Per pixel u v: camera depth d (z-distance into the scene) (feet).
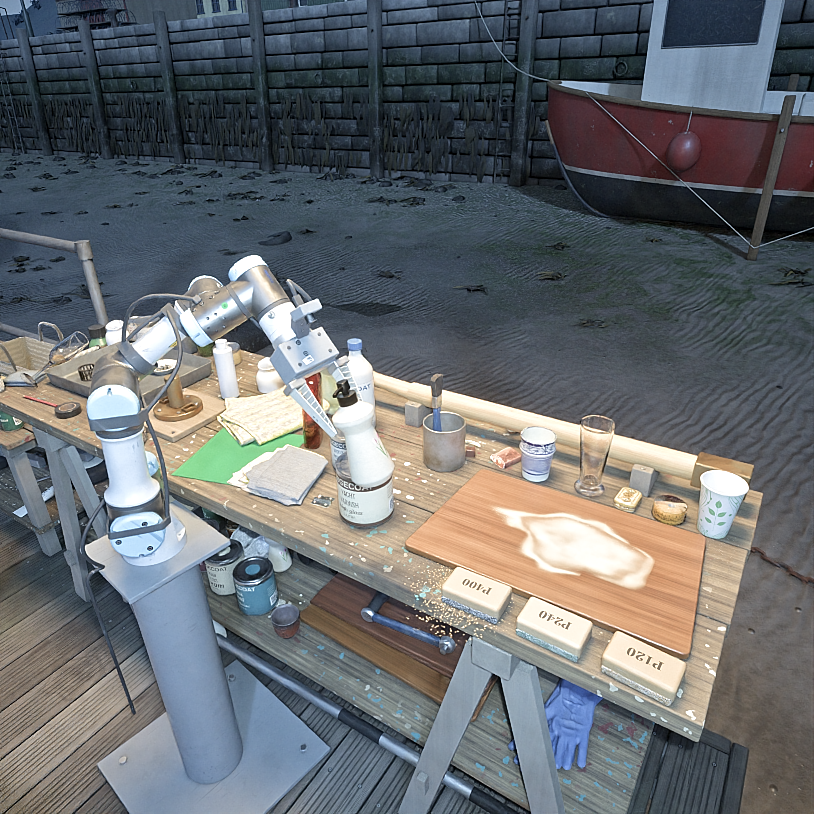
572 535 3.741
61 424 5.256
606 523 3.840
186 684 4.503
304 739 5.391
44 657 6.297
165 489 3.479
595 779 4.194
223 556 5.693
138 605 4.150
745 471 3.838
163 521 3.506
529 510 3.975
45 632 6.588
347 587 5.658
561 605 3.254
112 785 5.076
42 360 8.165
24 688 5.975
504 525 3.847
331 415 5.279
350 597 5.547
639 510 4.019
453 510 3.995
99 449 4.916
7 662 6.252
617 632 3.014
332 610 5.416
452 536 3.767
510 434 4.921
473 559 3.581
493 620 3.197
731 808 4.840
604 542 3.678
